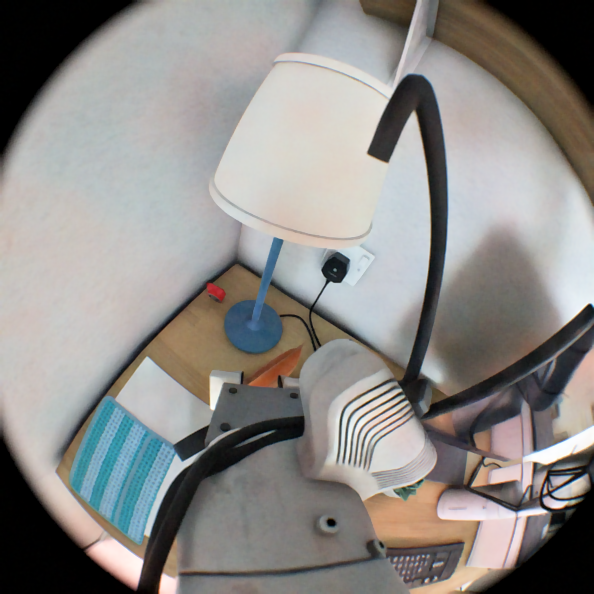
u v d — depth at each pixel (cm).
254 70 16.1
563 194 11.6
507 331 30.8
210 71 11.8
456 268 30.4
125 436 17.9
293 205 13.4
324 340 45.7
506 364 34.9
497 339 33.1
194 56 8.6
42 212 5.3
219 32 7.5
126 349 25.8
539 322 25.1
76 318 13.6
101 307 17.7
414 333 43.1
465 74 10.8
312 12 10.2
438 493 27.2
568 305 18.8
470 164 19.7
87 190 9.4
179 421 24.4
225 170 13.7
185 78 10.3
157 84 8.4
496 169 17.7
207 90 13.9
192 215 27.9
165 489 16.0
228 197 14.1
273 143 11.1
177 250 29.2
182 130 15.8
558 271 18.2
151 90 8.5
